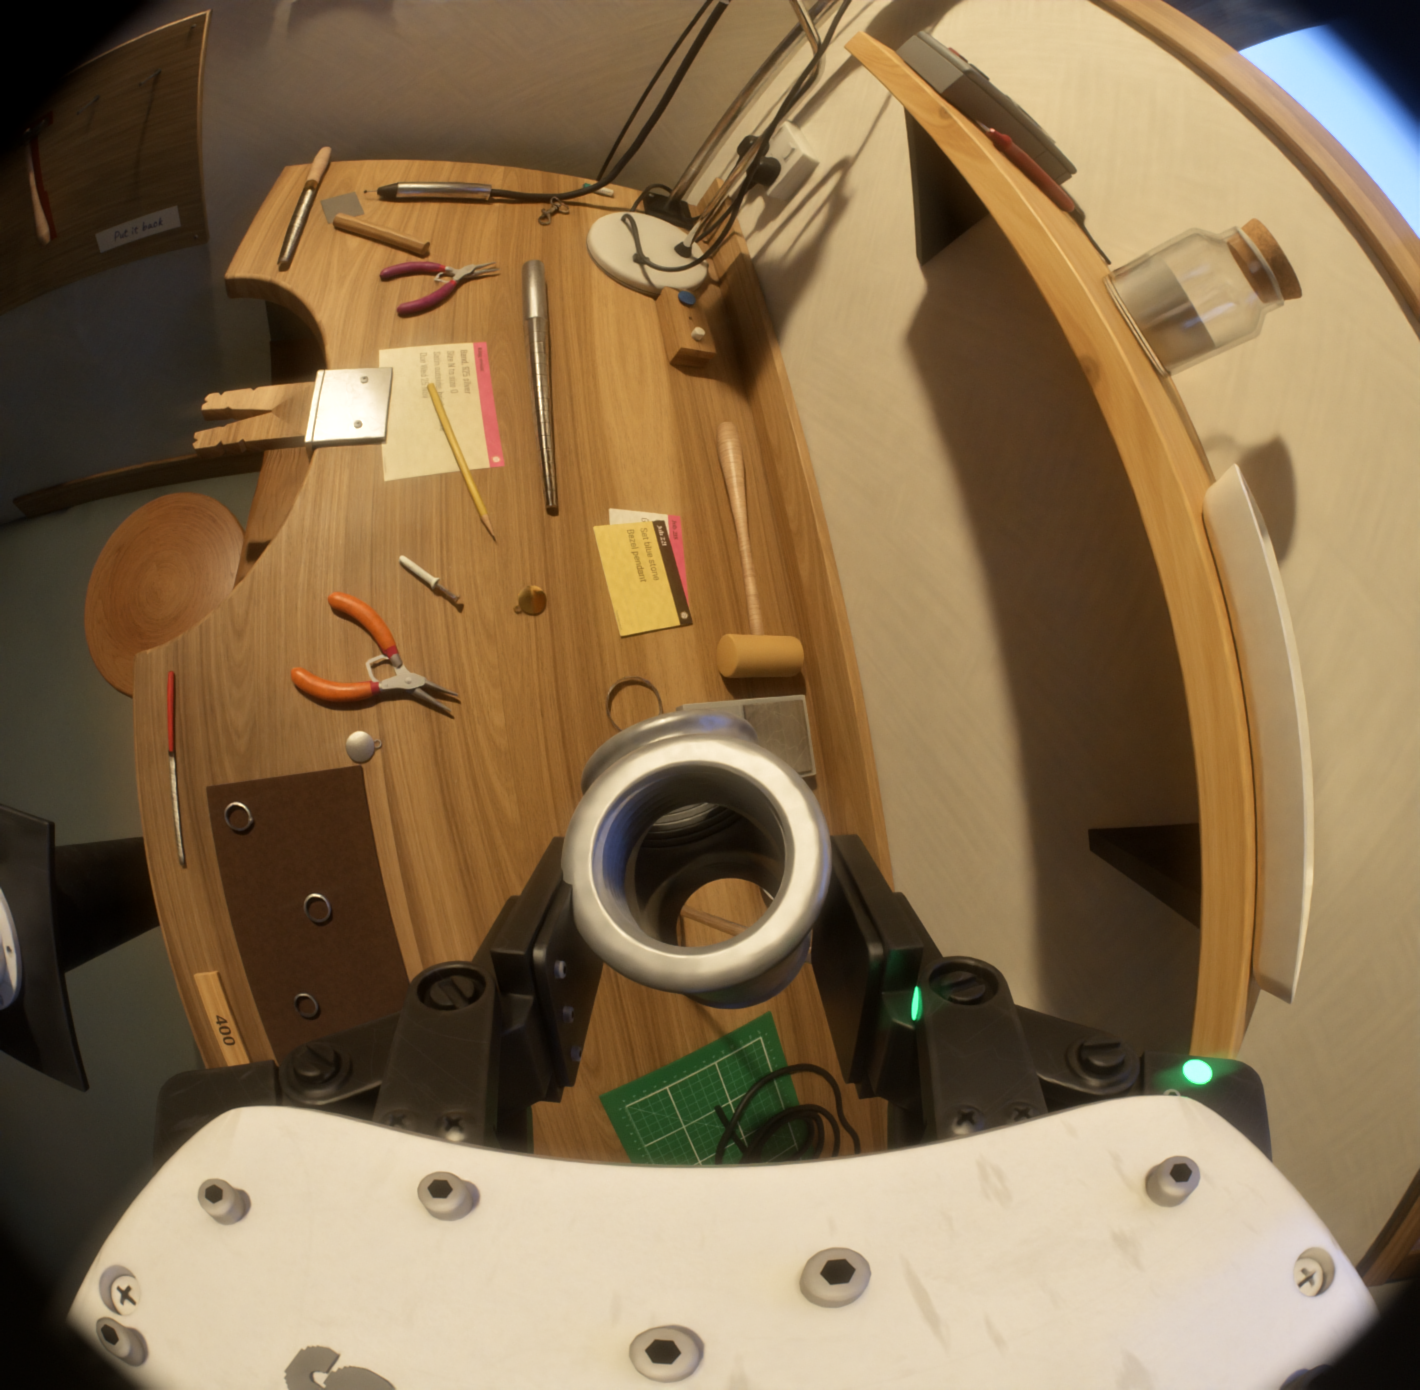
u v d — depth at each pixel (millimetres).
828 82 372
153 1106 582
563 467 460
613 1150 373
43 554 635
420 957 341
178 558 528
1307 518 175
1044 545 335
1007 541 360
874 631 488
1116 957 299
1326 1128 120
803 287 495
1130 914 293
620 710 452
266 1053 260
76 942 220
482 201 451
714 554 523
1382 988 120
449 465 408
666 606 486
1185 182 158
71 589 698
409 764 364
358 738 346
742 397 579
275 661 321
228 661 301
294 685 327
